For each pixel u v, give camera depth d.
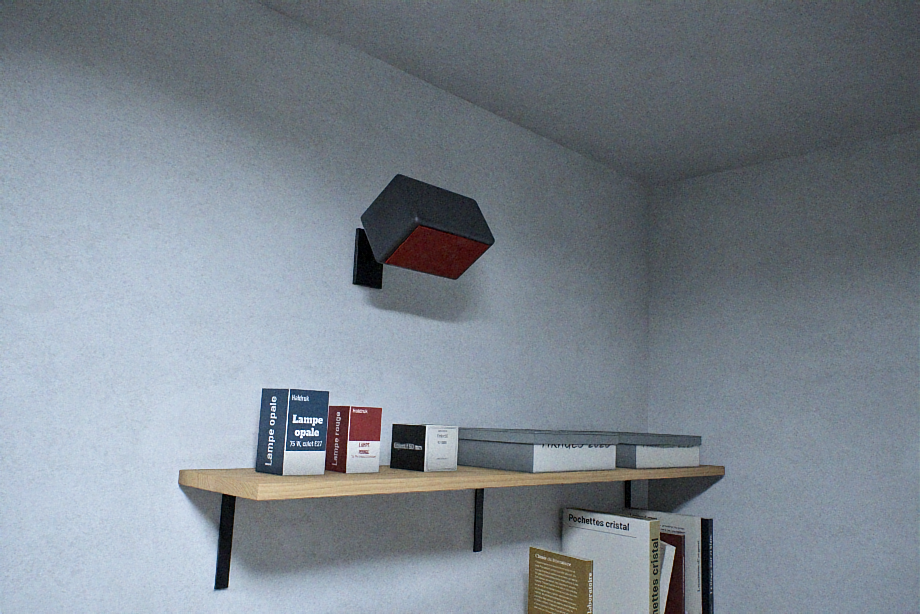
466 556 1.430
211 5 1.132
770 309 1.750
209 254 1.099
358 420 1.111
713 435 1.808
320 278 1.237
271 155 1.188
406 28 1.254
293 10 1.212
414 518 1.344
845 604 1.554
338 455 1.110
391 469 1.209
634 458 1.503
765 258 1.775
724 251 1.852
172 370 1.046
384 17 1.222
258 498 0.885
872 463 1.554
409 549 1.330
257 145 1.171
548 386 1.651
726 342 1.816
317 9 1.206
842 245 1.655
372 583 1.266
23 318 0.918
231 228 1.128
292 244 1.203
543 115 1.588
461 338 1.466
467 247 1.188
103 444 0.973
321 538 1.201
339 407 1.125
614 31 1.235
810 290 1.691
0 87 0.919
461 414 1.450
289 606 1.150
